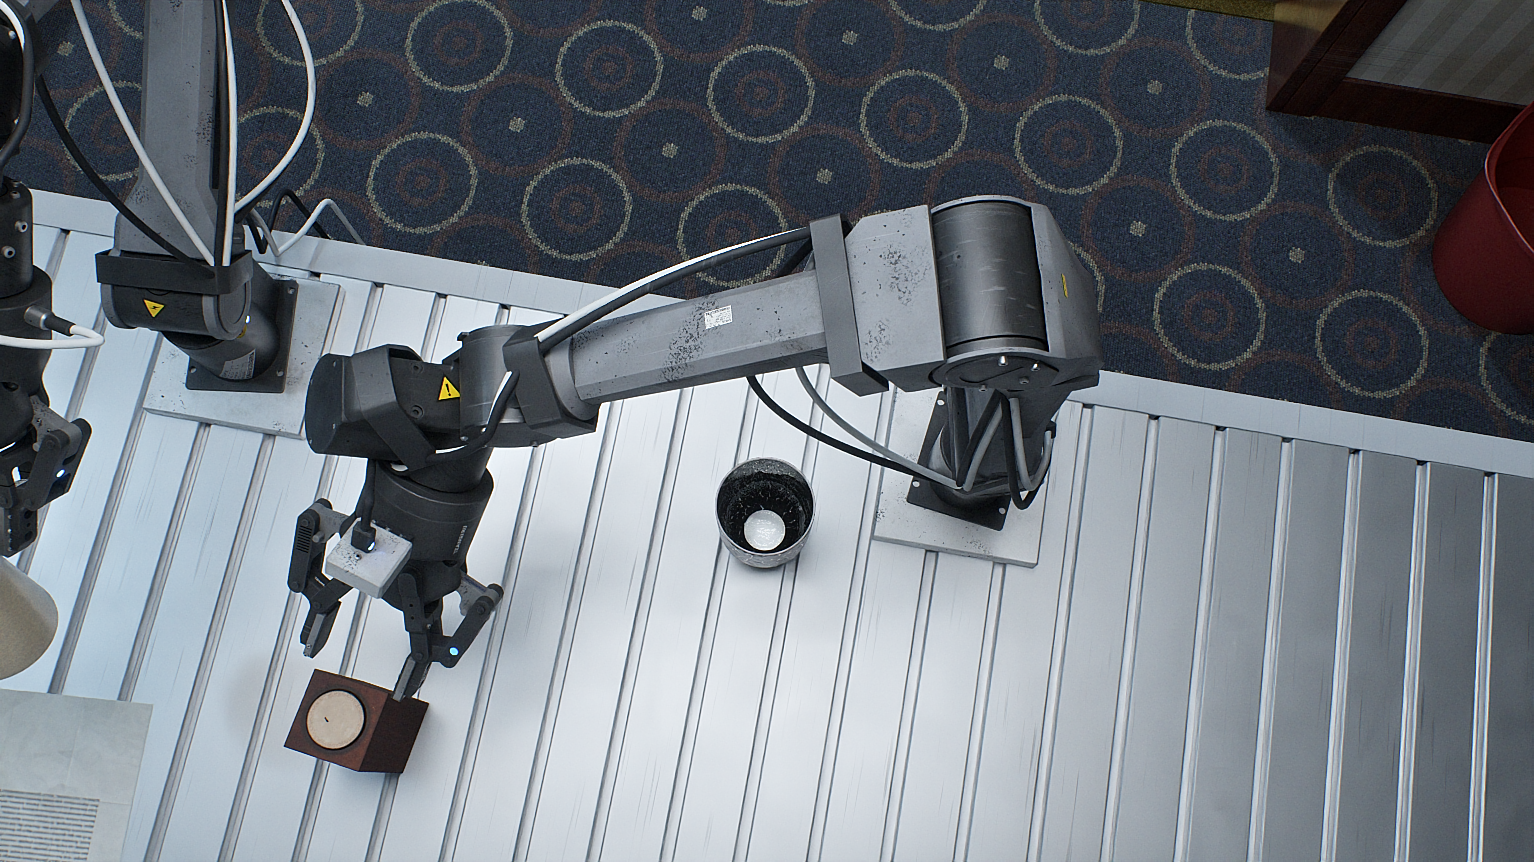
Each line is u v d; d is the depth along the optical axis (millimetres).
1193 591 1053
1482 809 1013
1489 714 1030
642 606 1061
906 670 1037
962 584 1054
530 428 730
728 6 1983
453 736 1024
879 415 1090
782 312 675
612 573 1055
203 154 935
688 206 1903
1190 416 1092
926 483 1054
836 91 1949
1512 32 1691
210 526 1064
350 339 1103
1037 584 1054
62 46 1963
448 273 1121
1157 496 1072
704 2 1984
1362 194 1911
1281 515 1081
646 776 1017
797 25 1975
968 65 1960
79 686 1032
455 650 867
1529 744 1025
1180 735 1026
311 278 1122
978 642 1043
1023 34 1973
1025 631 1045
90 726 1025
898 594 1052
